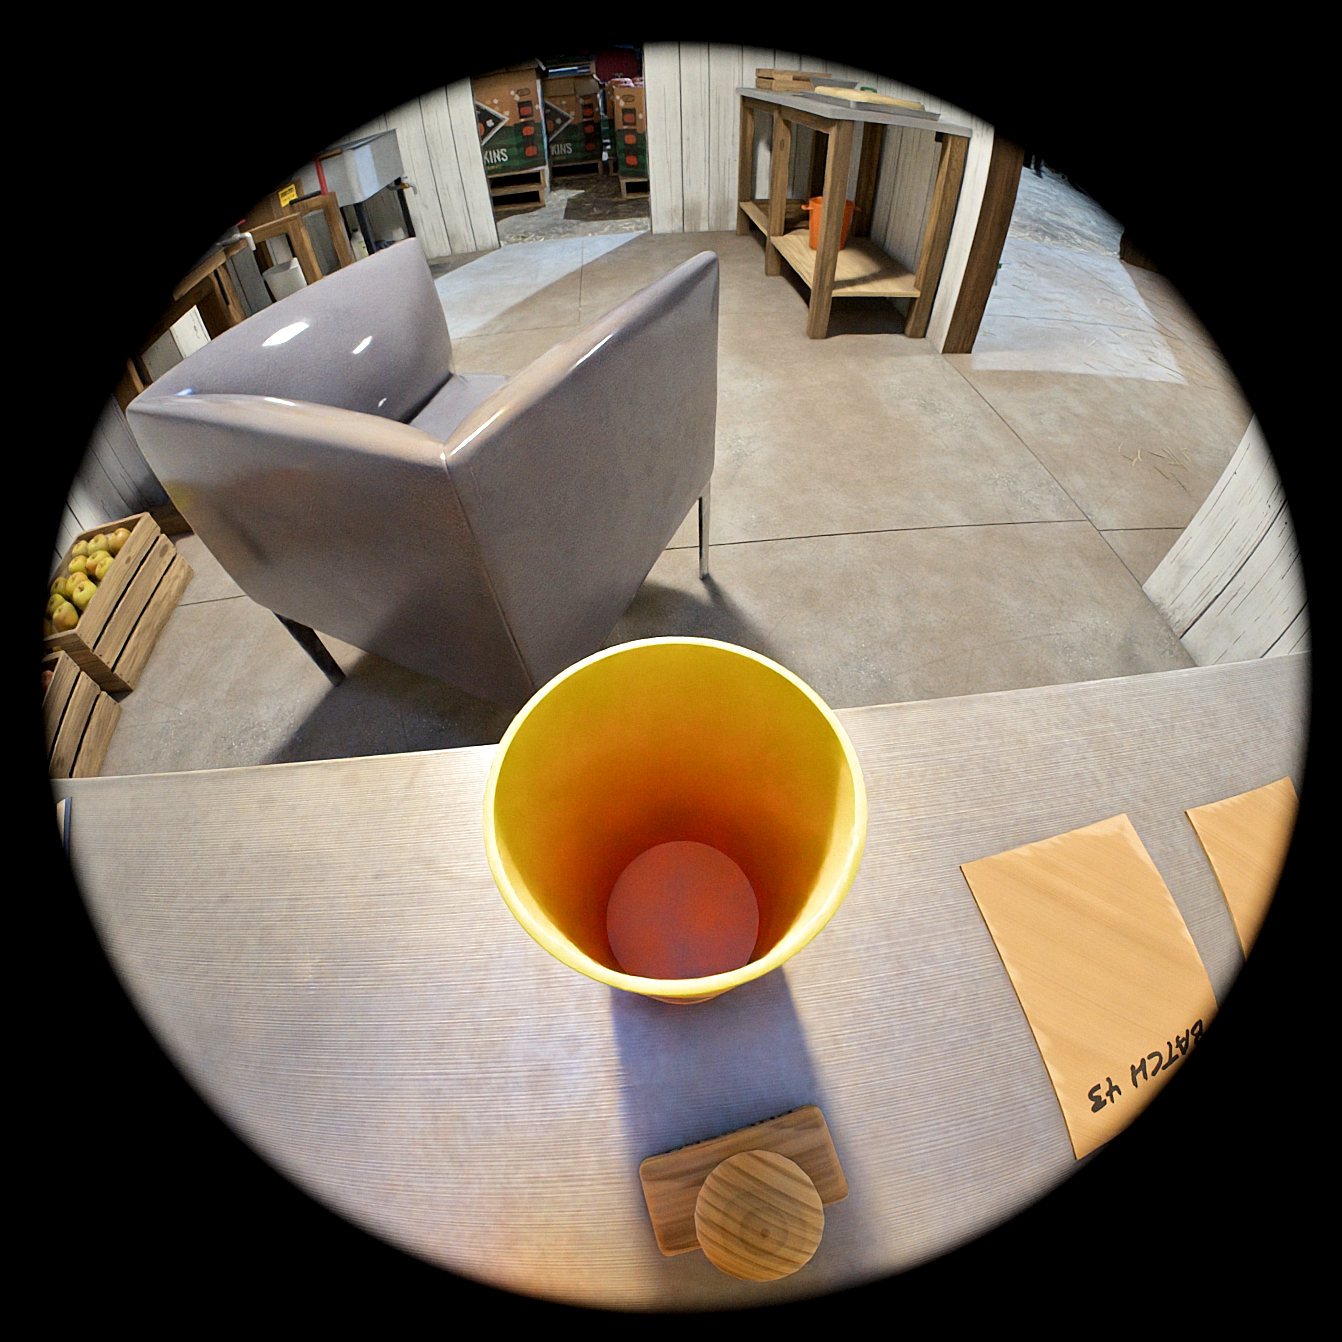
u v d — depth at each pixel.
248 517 0.689
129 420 0.658
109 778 0.257
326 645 1.310
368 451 0.502
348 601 0.751
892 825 0.237
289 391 0.788
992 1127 0.169
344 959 0.208
